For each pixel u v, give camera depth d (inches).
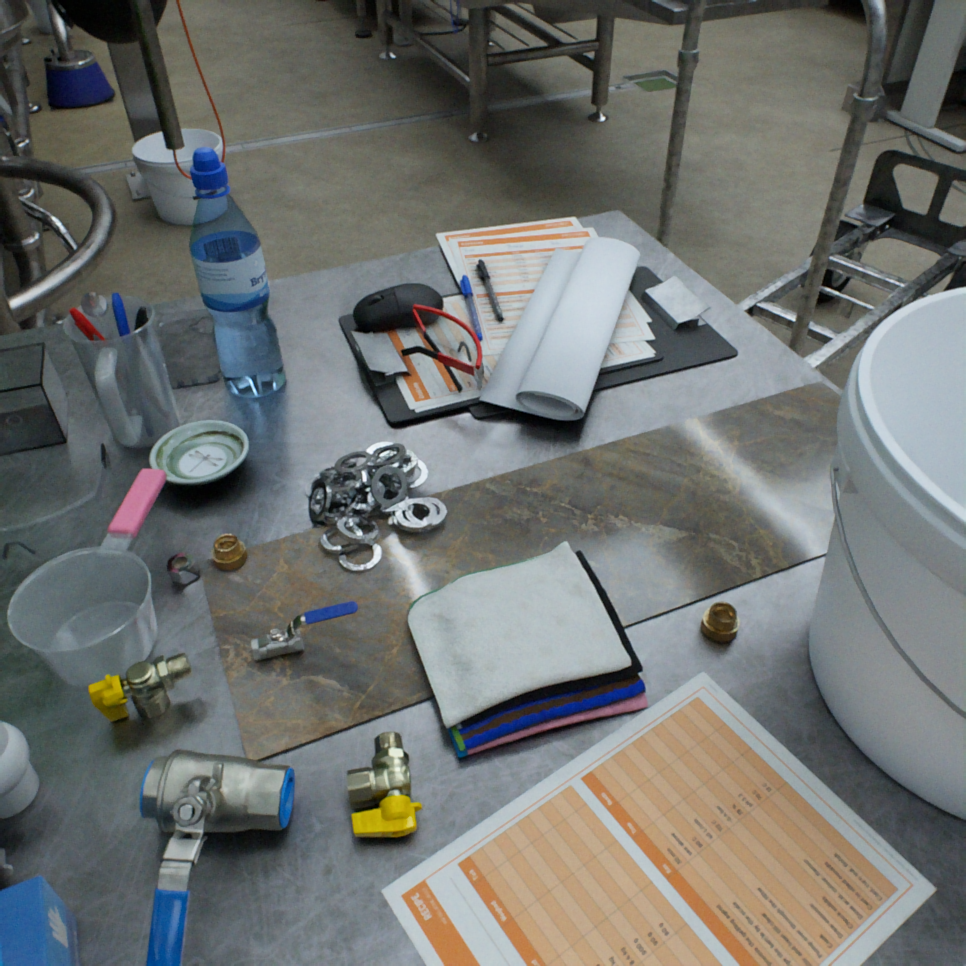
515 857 22.83
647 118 162.88
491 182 141.95
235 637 28.09
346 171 145.48
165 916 20.13
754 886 22.25
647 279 45.01
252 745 25.21
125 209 135.14
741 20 210.93
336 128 160.14
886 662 22.30
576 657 26.14
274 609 28.95
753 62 187.09
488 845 23.07
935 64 149.14
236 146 153.82
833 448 34.96
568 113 164.99
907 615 20.82
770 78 179.33
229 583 29.80
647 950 21.13
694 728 25.64
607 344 39.12
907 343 24.28
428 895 22.12
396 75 181.81
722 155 149.76
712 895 22.09
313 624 28.47
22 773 23.11
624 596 29.29
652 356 39.54
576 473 33.91
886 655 22.18
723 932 21.43
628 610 28.85
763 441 35.30
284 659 27.45
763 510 32.33
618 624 27.33
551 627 27.00
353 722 25.76
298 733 25.49
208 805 21.51
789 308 112.62
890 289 97.06
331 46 196.92
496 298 43.34
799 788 24.23
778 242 126.08
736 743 25.27
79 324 32.81
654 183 141.38
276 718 25.87
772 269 120.22
